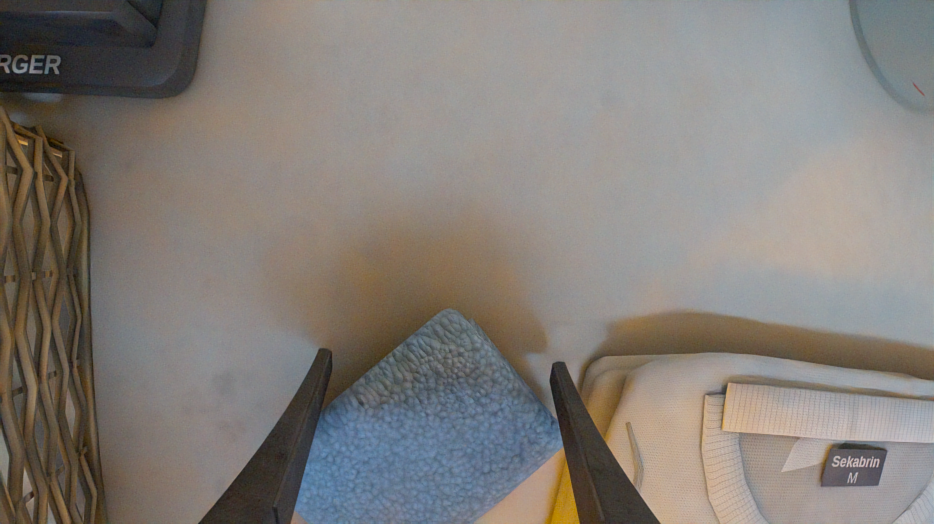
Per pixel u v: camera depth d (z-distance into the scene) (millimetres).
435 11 209
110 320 197
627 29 220
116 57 176
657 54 223
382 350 213
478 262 217
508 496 224
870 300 246
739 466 206
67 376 175
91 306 196
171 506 204
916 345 253
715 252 231
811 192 237
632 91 222
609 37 219
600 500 142
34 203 157
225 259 203
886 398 214
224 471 207
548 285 221
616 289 226
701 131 227
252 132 202
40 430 190
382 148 209
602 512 139
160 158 197
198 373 204
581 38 218
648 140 224
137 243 198
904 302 250
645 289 227
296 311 208
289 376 209
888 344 250
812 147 236
